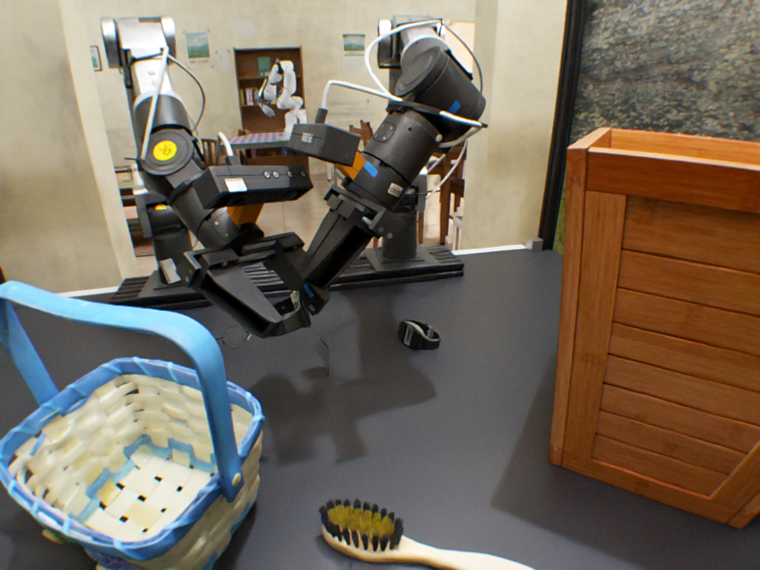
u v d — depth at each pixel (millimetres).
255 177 368
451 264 831
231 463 274
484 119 1252
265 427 472
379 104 5523
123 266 1191
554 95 1228
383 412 494
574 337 337
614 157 260
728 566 304
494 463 421
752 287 252
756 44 476
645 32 643
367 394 524
